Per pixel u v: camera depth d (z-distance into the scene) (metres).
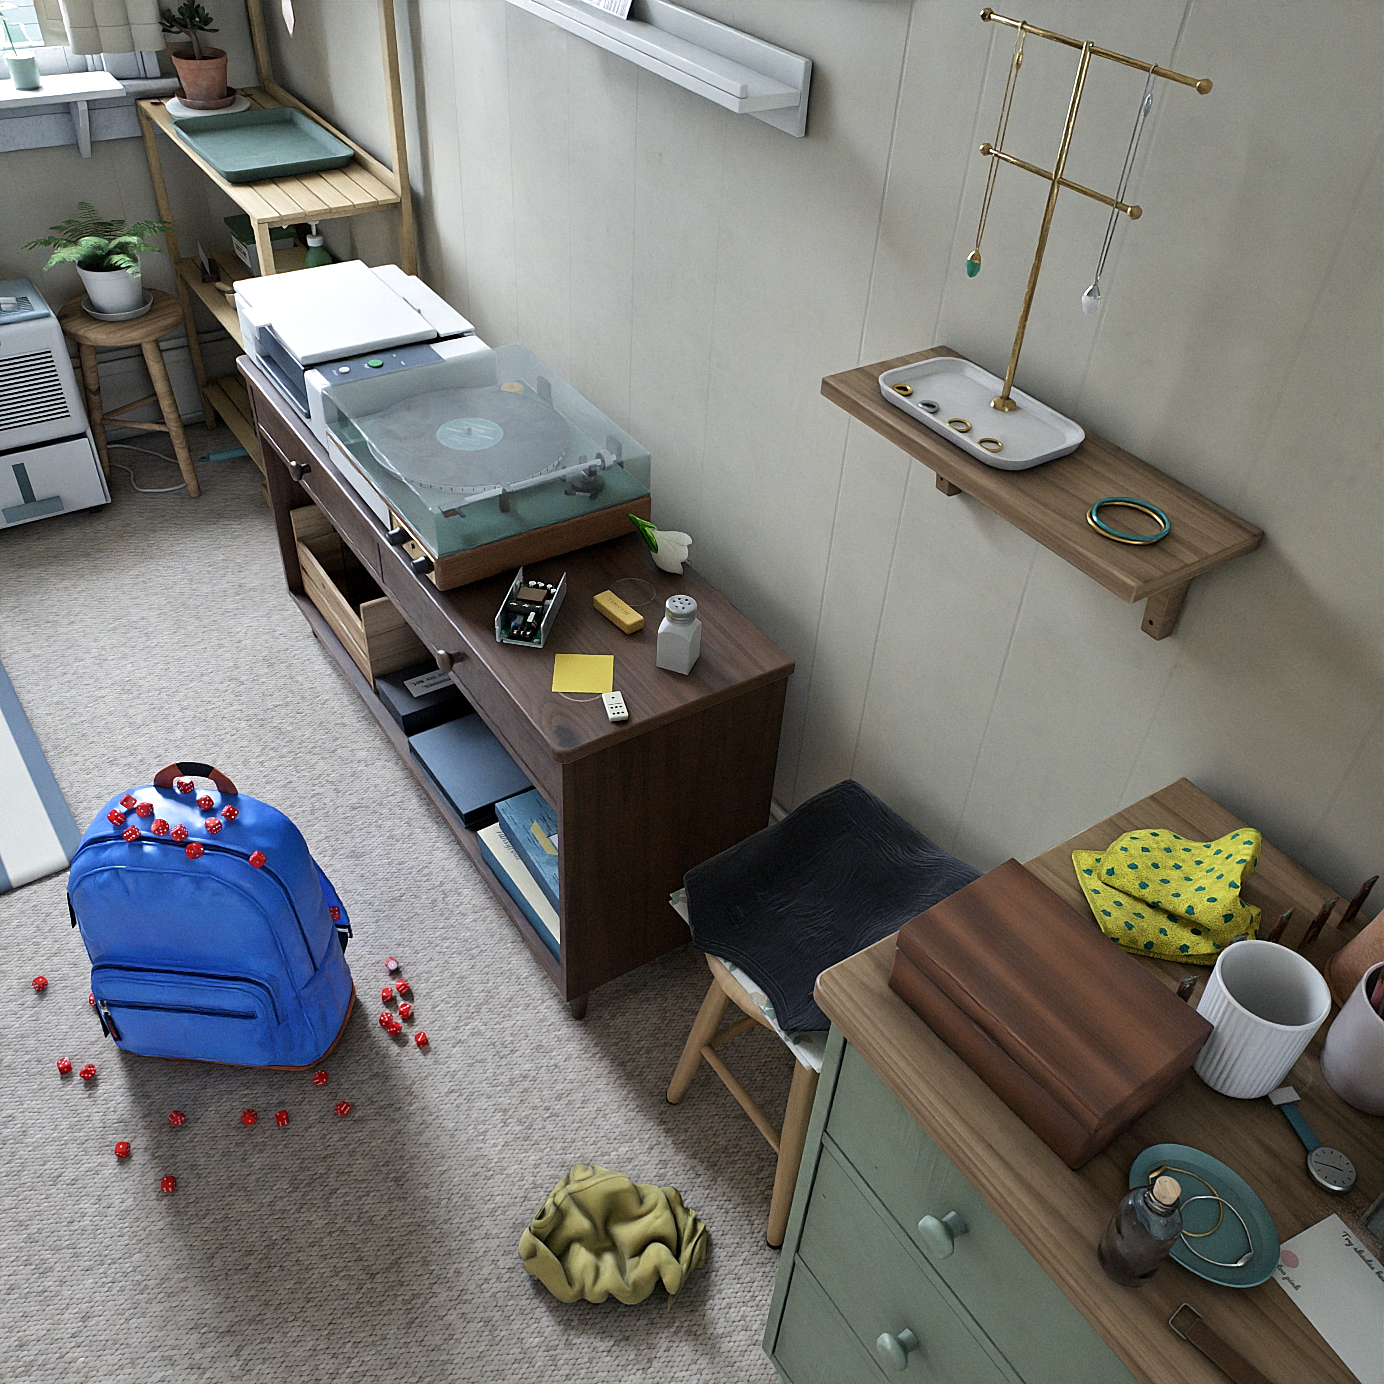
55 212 2.819
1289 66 0.946
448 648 1.766
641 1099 1.839
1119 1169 0.905
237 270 2.951
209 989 1.661
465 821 2.066
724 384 1.737
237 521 2.930
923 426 1.204
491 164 2.116
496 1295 1.612
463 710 2.279
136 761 2.311
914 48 1.250
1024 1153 0.910
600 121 1.784
